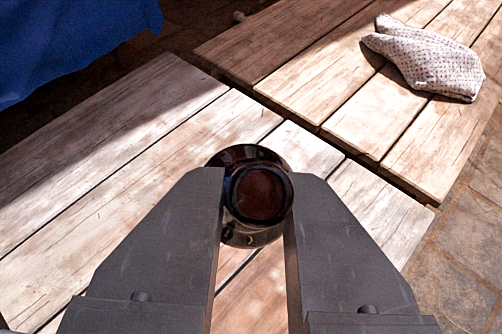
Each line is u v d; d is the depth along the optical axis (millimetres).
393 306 105
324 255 120
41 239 468
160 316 92
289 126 599
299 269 115
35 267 444
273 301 429
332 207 141
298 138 583
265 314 419
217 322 413
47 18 1367
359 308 99
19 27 1316
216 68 753
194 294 106
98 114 610
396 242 477
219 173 155
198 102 630
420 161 601
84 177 532
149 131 588
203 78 669
